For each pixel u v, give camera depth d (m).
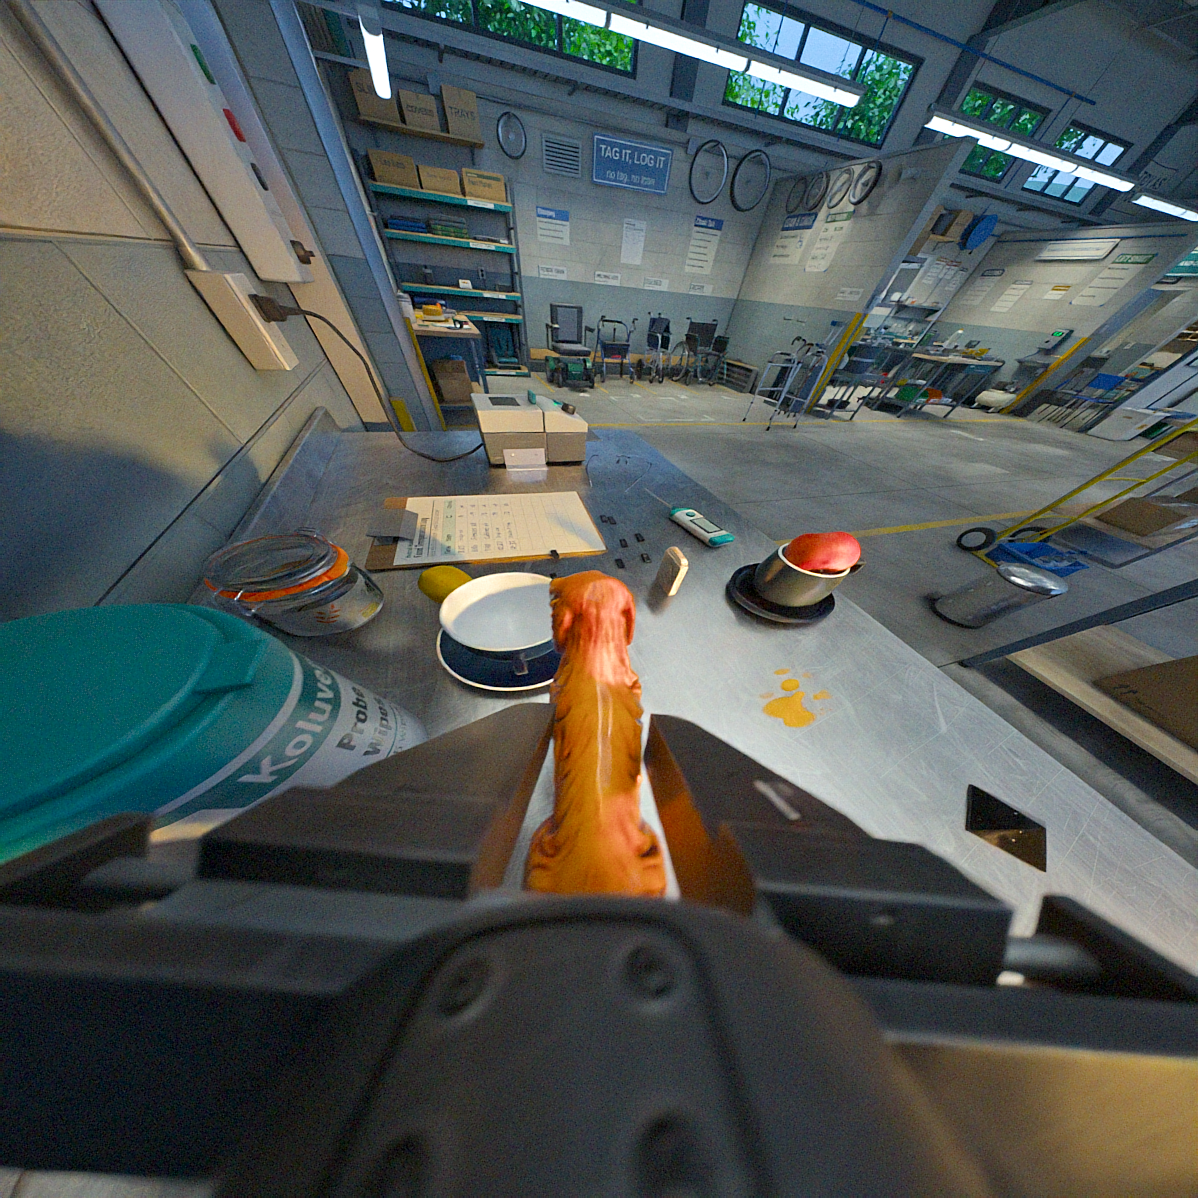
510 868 0.214
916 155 2.963
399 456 0.653
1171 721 1.085
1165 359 7.260
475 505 0.531
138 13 0.387
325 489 0.539
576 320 4.272
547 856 0.090
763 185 4.053
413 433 0.747
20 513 0.201
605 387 4.815
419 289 3.822
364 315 2.196
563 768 0.106
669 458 2.980
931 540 2.263
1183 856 0.982
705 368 5.856
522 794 0.073
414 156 3.289
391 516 0.470
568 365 4.394
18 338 0.225
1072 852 0.247
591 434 0.701
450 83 3.017
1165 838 1.014
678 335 5.290
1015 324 5.372
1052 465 3.771
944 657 1.486
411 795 0.053
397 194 3.432
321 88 1.550
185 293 0.395
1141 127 4.629
